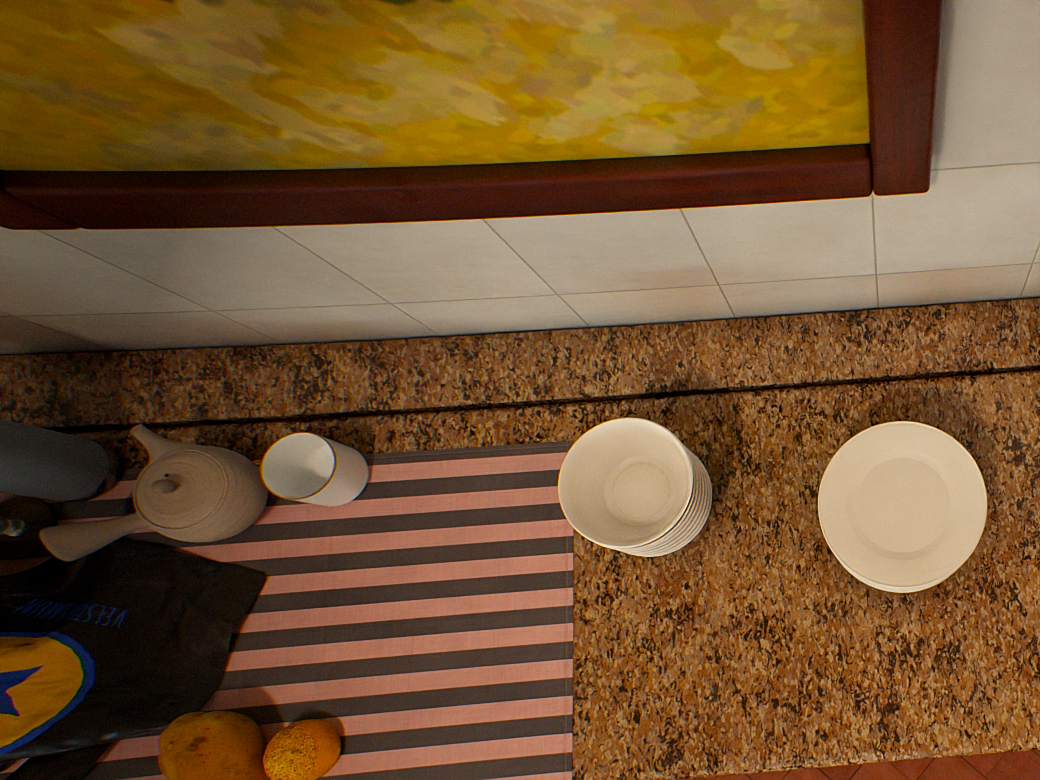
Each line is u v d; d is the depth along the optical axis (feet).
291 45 1.705
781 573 3.108
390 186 2.096
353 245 2.583
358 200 2.141
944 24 1.830
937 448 2.845
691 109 1.945
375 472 3.169
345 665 3.033
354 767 2.967
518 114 1.927
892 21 1.650
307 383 3.238
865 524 2.817
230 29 1.665
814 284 3.067
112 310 2.944
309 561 3.104
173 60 1.742
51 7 1.622
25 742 2.791
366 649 3.044
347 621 3.063
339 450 3.012
